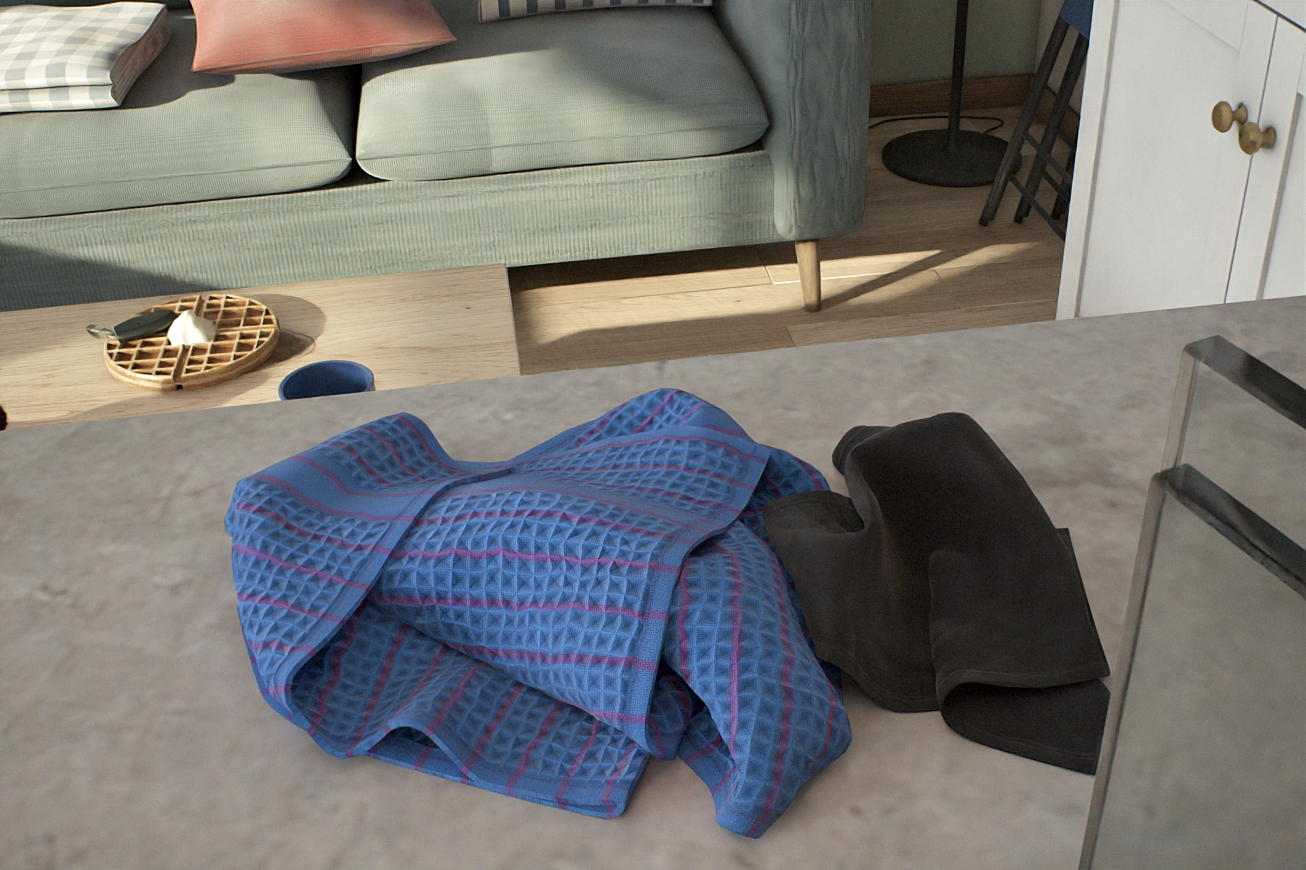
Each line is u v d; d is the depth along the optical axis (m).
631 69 2.210
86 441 0.676
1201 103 1.708
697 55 2.248
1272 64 1.531
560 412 0.684
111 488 0.643
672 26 2.374
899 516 0.577
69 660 0.548
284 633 0.515
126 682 0.537
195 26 2.450
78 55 2.117
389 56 2.188
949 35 3.136
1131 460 0.637
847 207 2.301
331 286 1.638
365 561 0.539
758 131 2.219
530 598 0.515
